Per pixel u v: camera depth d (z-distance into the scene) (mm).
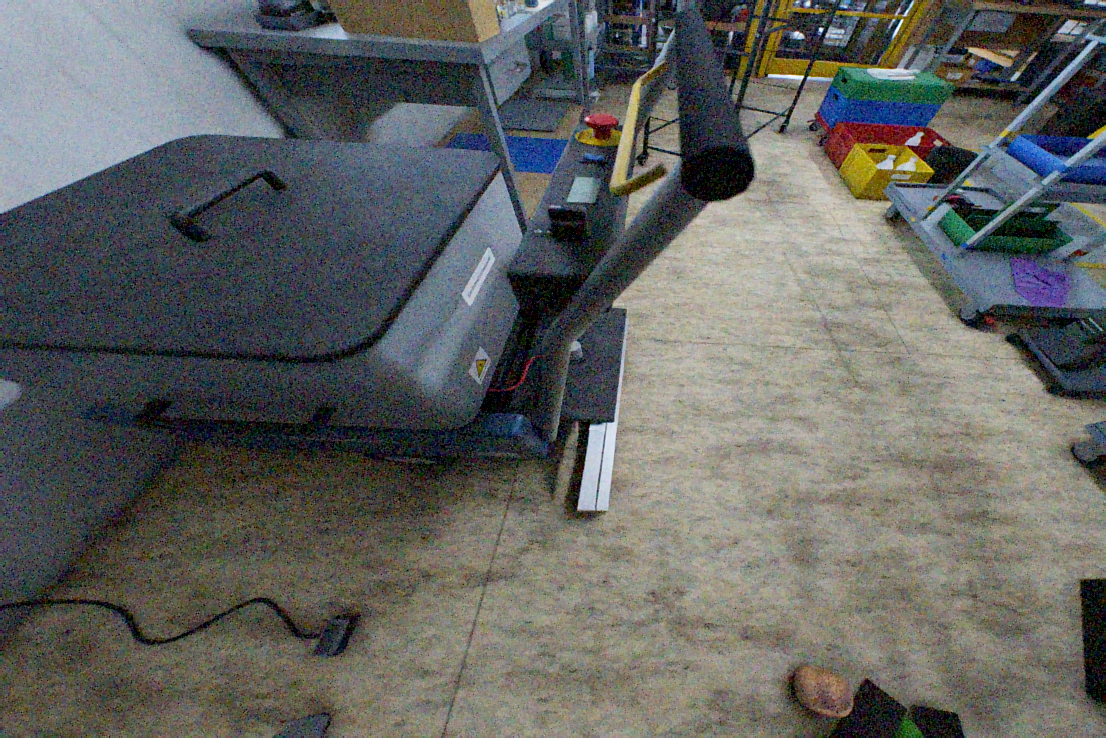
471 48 906
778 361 1270
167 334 313
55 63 710
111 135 792
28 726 638
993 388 1239
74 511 788
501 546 856
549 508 917
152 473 914
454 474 960
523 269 278
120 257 375
